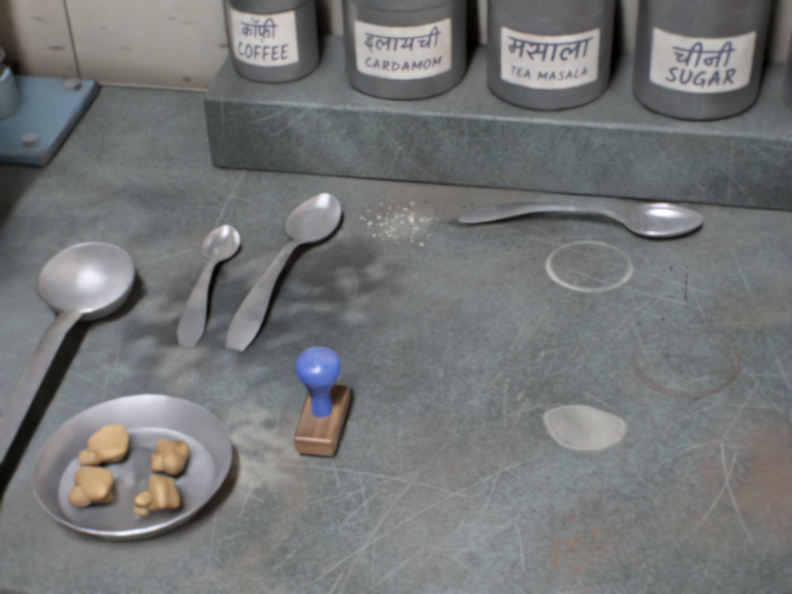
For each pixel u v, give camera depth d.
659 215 1.083
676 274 1.030
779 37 1.134
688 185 1.091
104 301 1.018
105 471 0.851
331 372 0.859
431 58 1.085
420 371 0.950
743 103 1.070
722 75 1.043
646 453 0.880
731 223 1.081
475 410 0.917
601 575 0.801
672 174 1.087
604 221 1.088
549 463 0.875
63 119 1.210
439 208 1.109
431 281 1.031
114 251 1.020
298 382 0.944
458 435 0.898
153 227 1.098
